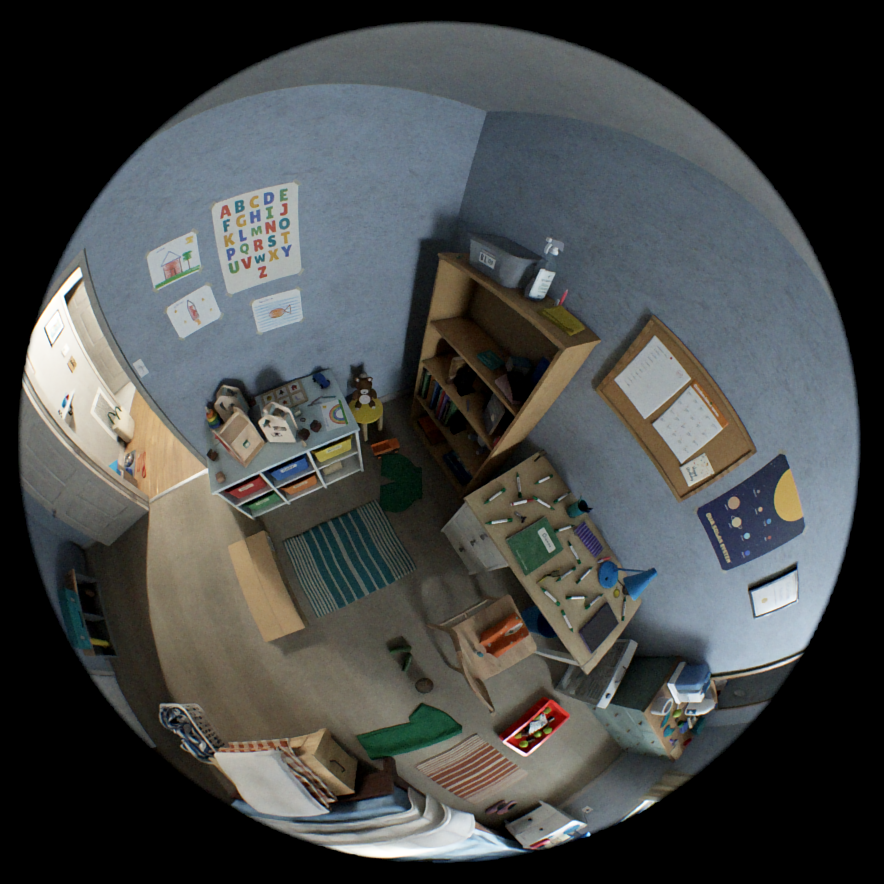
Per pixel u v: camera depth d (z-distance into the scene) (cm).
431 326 145.8
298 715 88.1
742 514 50.0
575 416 119.5
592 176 51.4
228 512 155.9
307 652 119.9
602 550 120.0
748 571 43.7
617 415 96.9
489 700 72.2
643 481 95.3
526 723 101.5
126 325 49.2
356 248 110.2
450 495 203.6
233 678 87.9
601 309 84.7
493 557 127.1
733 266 28.5
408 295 157.4
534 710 112.6
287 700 93.2
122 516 98.2
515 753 88.7
